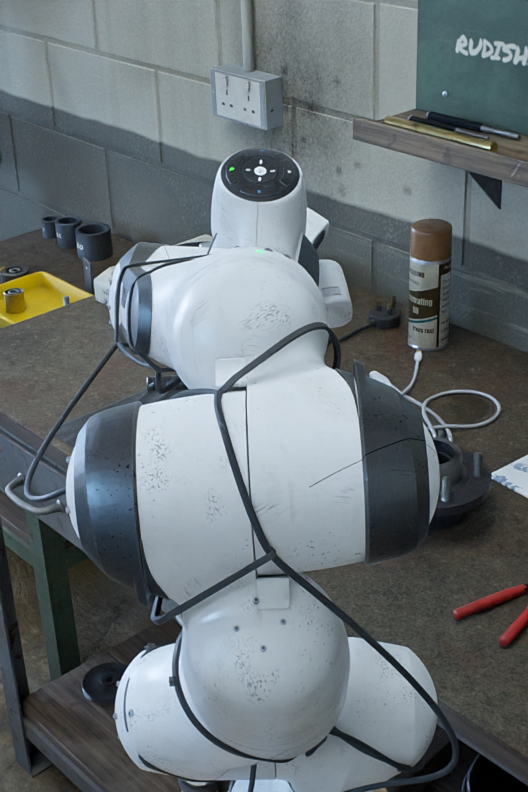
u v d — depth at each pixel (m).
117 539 0.705
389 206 2.107
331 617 0.747
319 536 0.701
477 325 2.047
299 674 0.725
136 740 0.967
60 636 2.597
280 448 0.695
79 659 2.657
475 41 1.801
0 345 2.091
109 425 0.719
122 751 2.284
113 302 1.084
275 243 1.072
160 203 2.623
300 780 0.975
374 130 1.824
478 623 1.402
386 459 0.694
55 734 2.330
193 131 2.449
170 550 0.707
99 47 2.595
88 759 2.270
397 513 0.698
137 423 0.718
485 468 1.576
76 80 2.704
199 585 0.728
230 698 0.732
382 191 2.107
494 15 1.760
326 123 2.154
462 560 1.506
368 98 2.057
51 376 1.982
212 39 2.308
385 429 0.702
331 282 1.270
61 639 2.602
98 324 2.146
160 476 0.697
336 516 0.696
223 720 0.767
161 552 0.709
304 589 0.744
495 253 1.962
